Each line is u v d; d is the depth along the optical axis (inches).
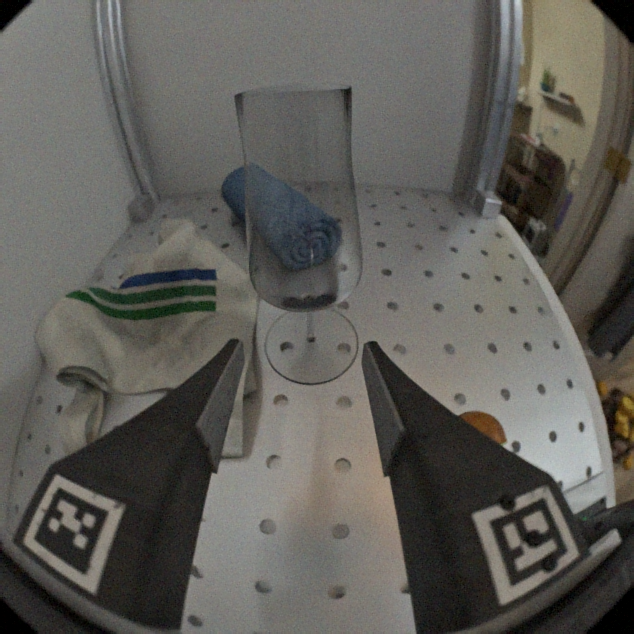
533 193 70.29
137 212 16.57
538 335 9.65
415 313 10.76
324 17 8.93
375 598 4.55
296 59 11.33
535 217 70.36
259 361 9.72
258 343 10.20
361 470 7.22
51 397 8.48
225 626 3.83
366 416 8.30
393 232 14.28
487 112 11.76
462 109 12.50
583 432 6.50
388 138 15.13
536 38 32.24
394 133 14.79
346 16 8.77
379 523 6.14
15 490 5.07
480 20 6.86
